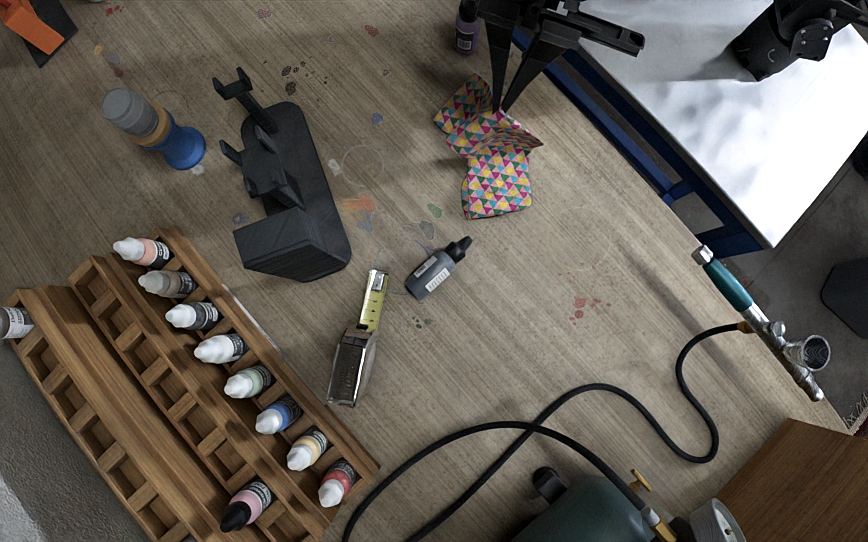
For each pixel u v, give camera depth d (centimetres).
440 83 46.8
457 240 45.6
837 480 33.2
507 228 45.7
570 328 45.0
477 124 36.9
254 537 36.1
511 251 45.5
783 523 34.4
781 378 44.6
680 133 44.3
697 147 44.2
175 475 34.1
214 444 36.9
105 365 36.0
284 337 45.0
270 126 44.0
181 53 47.1
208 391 39.0
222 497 36.7
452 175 46.1
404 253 45.5
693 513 29.0
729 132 44.3
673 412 44.4
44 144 46.5
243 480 36.7
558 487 41.0
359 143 46.3
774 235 43.6
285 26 47.3
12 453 37.0
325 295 45.3
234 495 36.6
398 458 44.2
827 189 123.2
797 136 44.3
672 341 44.9
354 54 47.0
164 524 33.8
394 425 44.4
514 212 45.8
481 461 44.1
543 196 45.9
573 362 44.8
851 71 44.9
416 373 44.7
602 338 44.9
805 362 31.9
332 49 47.1
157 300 41.5
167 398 38.5
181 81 46.9
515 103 46.6
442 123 45.2
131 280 39.9
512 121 36.1
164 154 45.7
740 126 44.4
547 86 46.7
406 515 43.8
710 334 40.9
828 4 31.1
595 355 44.8
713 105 44.5
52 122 46.7
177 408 37.1
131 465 34.2
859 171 123.6
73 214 45.9
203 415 38.9
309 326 45.1
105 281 39.7
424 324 45.1
